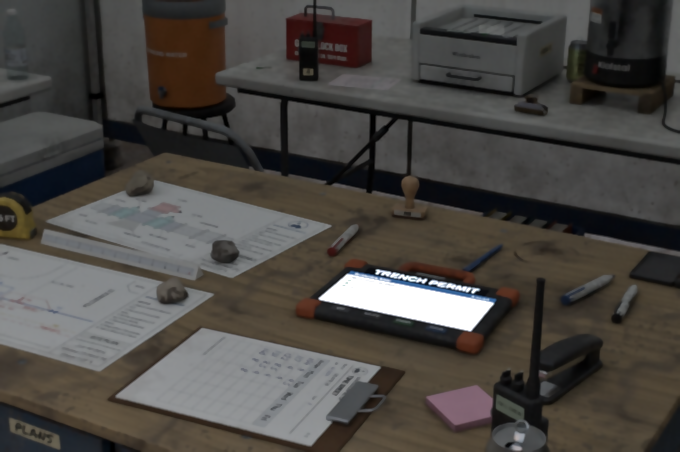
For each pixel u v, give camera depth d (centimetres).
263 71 362.4
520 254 194.6
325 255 193.7
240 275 185.9
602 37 319.6
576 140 306.4
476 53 336.4
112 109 499.9
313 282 183.5
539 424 124.8
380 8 418.2
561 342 152.1
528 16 356.7
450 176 424.5
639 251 196.1
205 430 142.1
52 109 480.7
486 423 143.6
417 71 348.2
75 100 491.5
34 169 411.9
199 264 189.7
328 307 170.7
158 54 423.1
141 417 144.9
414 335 164.1
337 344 163.6
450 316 168.0
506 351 161.9
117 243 198.1
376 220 209.0
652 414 146.3
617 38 316.7
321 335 166.2
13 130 429.5
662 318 172.0
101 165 443.0
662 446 162.8
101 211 212.3
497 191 416.8
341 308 169.9
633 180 389.5
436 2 406.0
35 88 350.1
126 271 187.1
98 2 485.2
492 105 326.6
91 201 217.5
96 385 152.4
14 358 159.3
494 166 414.2
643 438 141.0
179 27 416.5
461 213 212.6
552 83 350.1
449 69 342.3
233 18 452.3
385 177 439.4
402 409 147.0
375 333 166.9
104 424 143.3
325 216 210.8
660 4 313.6
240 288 181.2
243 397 148.7
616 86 322.0
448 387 152.3
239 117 466.0
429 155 426.4
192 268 184.5
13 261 190.5
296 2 435.4
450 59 341.3
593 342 154.5
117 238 200.1
